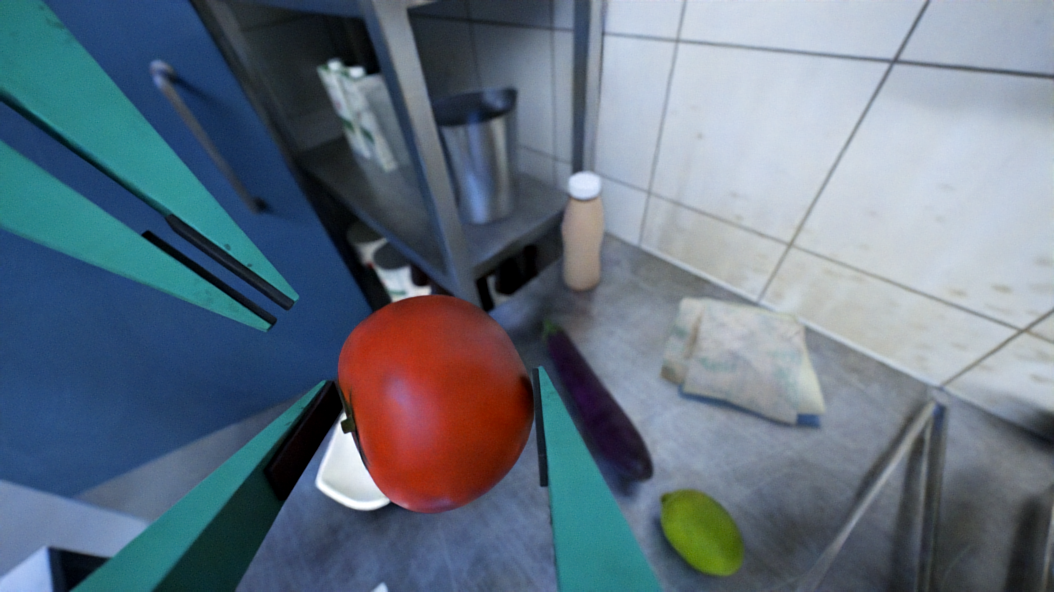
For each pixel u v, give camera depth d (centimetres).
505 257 60.4
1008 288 33.2
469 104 61.5
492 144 52.9
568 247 52.1
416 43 79.8
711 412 41.7
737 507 35.1
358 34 91.8
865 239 39.2
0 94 7.5
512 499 37.5
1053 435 36.5
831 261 42.8
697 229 53.6
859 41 31.7
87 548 121.3
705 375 44.1
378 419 8.7
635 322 51.7
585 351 49.2
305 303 97.5
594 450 40.1
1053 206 28.9
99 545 121.5
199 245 8.7
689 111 45.3
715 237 52.2
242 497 7.7
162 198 8.0
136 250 7.7
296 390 114.6
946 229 34.1
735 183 46.0
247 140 70.3
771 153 41.2
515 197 63.2
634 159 55.0
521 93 64.8
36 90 7.1
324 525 37.6
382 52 31.9
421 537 36.0
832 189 38.9
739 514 34.7
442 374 8.8
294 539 37.0
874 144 34.6
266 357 102.1
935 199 33.5
